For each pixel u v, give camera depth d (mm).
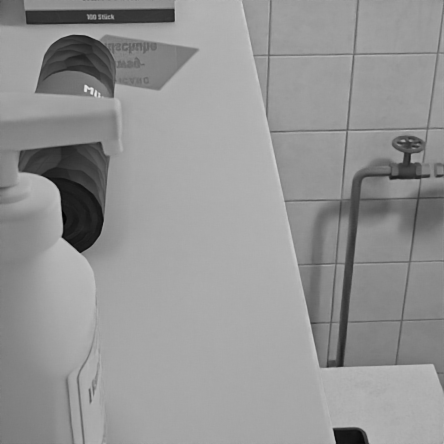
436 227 1978
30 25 802
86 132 303
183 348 462
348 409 1459
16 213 312
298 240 1974
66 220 513
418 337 2131
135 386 440
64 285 328
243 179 595
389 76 1792
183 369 450
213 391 437
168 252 529
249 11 1708
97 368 354
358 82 1794
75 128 302
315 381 444
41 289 322
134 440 412
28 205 315
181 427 418
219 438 413
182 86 706
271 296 497
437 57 1778
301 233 1966
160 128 651
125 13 804
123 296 496
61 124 300
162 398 433
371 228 1970
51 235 321
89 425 347
